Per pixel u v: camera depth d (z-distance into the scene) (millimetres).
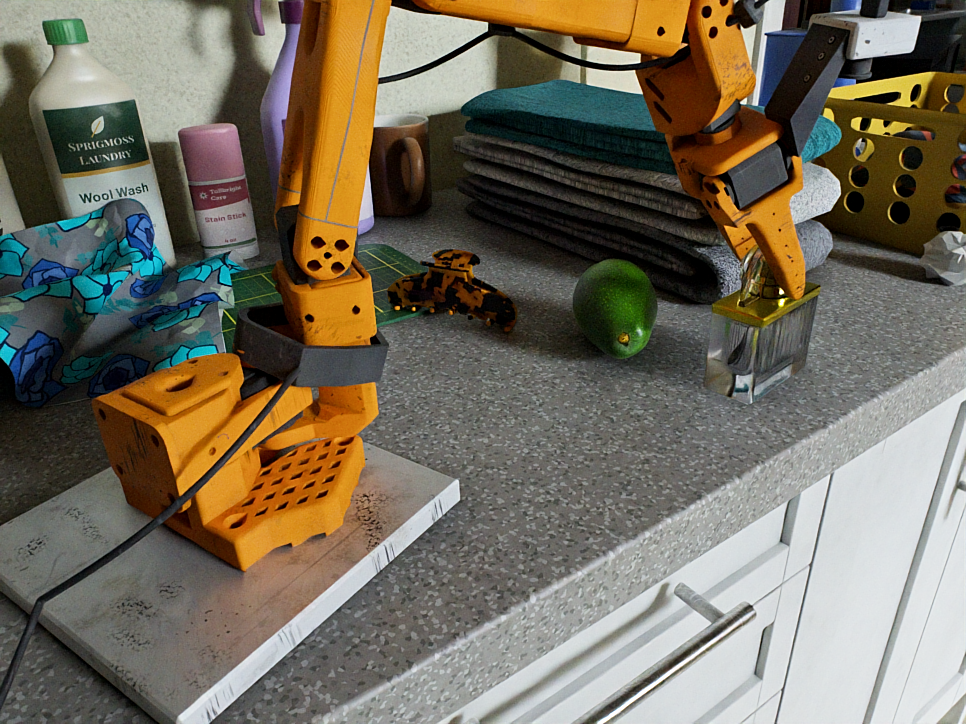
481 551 342
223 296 595
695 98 371
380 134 763
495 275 647
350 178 299
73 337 501
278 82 666
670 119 407
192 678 268
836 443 435
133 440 302
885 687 850
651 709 513
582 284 499
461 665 302
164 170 730
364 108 292
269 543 322
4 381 504
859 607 718
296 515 323
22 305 471
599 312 478
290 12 651
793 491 425
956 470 713
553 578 325
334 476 344
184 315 525
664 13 329
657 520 356
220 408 308
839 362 489
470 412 449
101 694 280
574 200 661
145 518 349
